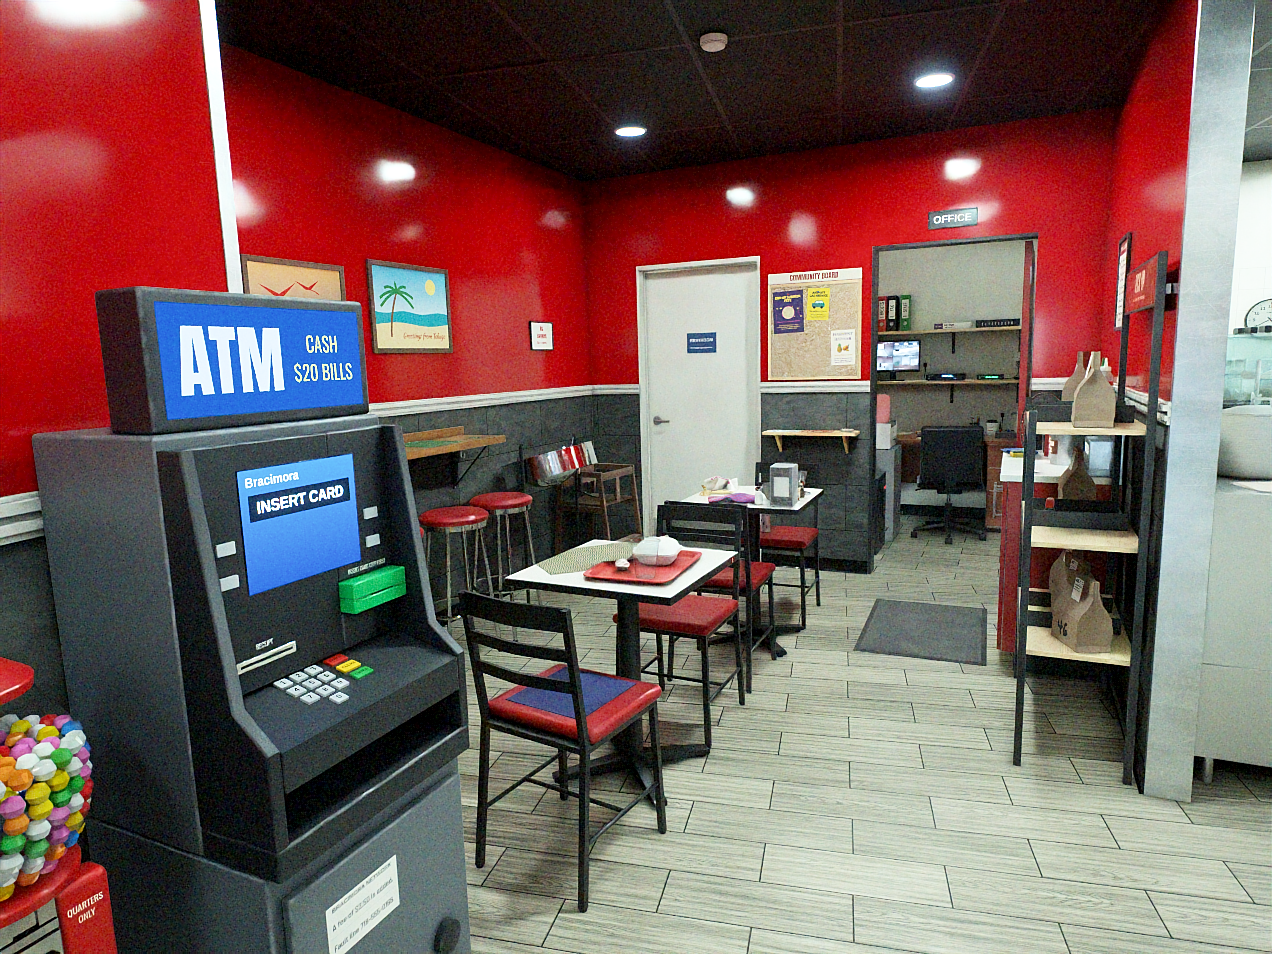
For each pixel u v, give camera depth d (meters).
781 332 5.252
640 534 5.565
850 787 2.681
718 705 3.340
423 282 4.212
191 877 1.182
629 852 2.360
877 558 5.654
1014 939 1.966
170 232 1.473
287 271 3.426
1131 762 2.625
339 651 1.354
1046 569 3.478
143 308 1.064
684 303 5.622
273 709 1.178
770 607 3.774
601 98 3.928
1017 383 6.582
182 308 1.112
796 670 3.686
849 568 5.303
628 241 5.646
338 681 1.273
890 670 3.654
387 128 3.943
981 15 3.091
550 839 2.436
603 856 2.345
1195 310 2.334
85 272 1.308
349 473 1.357
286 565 1.246
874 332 5.014
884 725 3.116
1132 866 2.228
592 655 3.951
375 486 1.416
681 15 3.006
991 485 6.261
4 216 1.181
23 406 1.211
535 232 5.181
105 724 1.221
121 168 1.372
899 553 5.776
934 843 2.359
